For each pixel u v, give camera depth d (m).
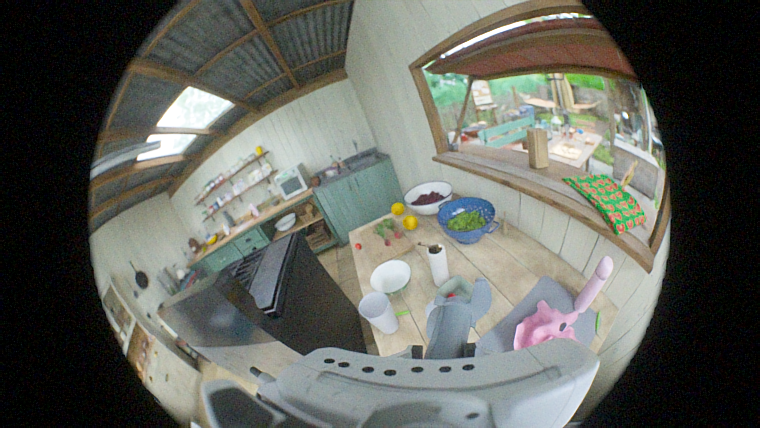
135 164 0.516
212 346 0.408
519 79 5.647
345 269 2.050
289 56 1.212
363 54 1.219
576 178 0.359
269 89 1.686
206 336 0.378
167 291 1.124
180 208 1.966
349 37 1.232
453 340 0.134
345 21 0.987
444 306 0.181
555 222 0.415
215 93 0.905
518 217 0.605
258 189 2.368
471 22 0.304
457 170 0.930
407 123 1.239
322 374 0.082
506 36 0.283
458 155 0.904
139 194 0.907
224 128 1.837
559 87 0.889
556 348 0.052
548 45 0.201
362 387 0.072
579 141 1.056
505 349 0.297
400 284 0.633
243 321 0.375
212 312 0.339
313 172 2.512
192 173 1.870
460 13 0.303
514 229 0.627
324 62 1.687
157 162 0.900
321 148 2.409
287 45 1.027
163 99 0.439
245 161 2.152
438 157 1.001
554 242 0.437
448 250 0.697
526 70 0.509
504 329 0.346
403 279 0.645
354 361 0.101
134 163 0.495
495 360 0.074
